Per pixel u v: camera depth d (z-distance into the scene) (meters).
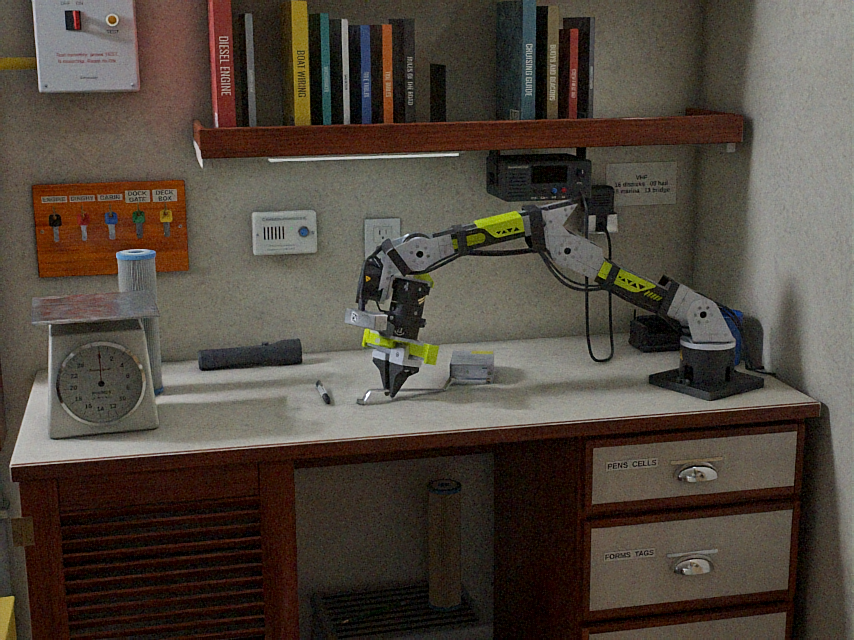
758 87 2.287
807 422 2.183
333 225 2.422
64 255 2.312
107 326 1.974
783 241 2.229
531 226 2.090
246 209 2.380
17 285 2.319
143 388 1.965
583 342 2.524
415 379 2.270
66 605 1.920
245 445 1.919
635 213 2.552
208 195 2.358
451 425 2.006
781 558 2.183
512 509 2.481
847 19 1.988
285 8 2.205
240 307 2.418
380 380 2.265
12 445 2.380
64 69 2.175
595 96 2.480
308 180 2.393
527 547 2.394
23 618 2.458
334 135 2.149
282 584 1.988
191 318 2.402
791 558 2.184
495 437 1.993
